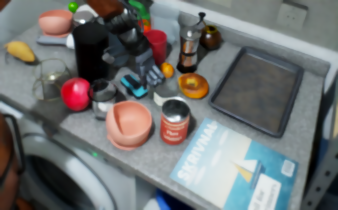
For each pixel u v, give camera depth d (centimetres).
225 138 88.4
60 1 146.8
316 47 110.6
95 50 89.3
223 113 96.1
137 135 80.7
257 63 115.7
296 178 80.9
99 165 101.2
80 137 85.9
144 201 105.6
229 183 78.0
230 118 94.8
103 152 83.7
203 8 124.8
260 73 111.5
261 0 111.6
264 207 74.0
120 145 84.4
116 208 114.0
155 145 85.5
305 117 97.2
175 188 76.5
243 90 104.2
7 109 106.8
